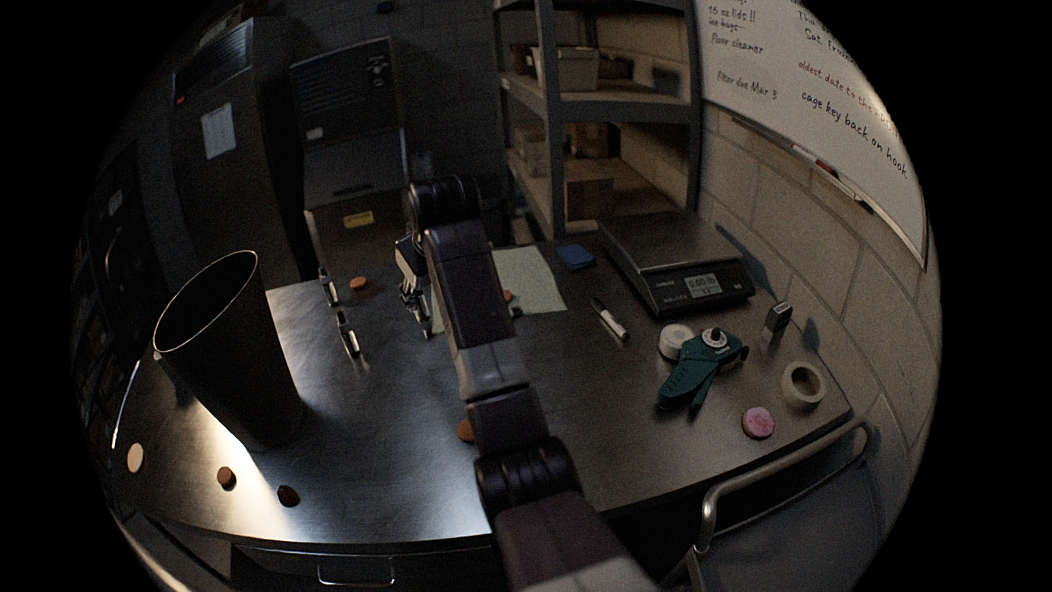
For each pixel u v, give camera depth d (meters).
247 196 1.890
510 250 1.126
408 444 0.684
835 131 0.498
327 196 1.954
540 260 1.077
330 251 2.149
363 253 2.194
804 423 0.613
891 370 0.468
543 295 0.965
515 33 2.269
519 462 0.366
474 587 1.042
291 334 0.934
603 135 1.667
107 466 1.294
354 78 1.766
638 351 0.808
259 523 0.550
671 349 0.762
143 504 0.508
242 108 1.567
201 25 1.364
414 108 2.522
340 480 0.630
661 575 1.206
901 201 0.345
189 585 0.068
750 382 0.712
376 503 0.597
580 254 1.067
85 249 1.459
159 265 2.645
